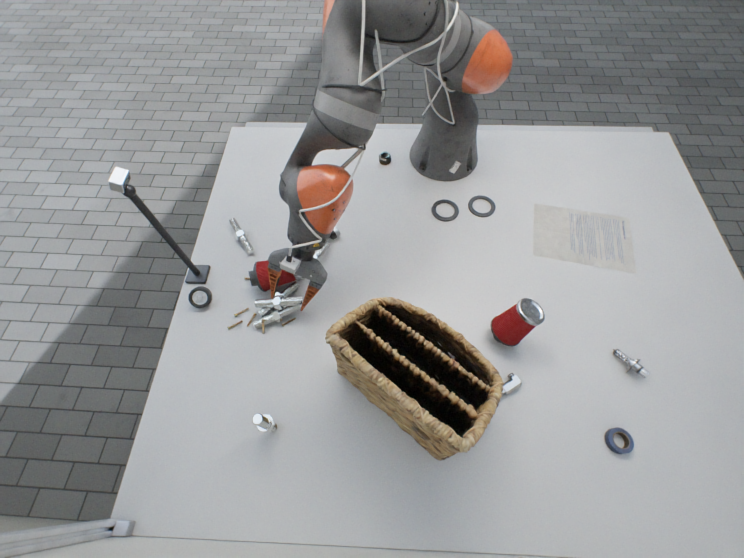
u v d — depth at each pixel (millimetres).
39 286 1958
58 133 2528
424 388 803
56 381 1716
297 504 832
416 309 921
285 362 987
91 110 2638
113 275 1983
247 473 863
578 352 988
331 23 700
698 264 1110
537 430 897
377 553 733
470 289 1082
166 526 816
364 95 715
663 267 1107
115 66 2886
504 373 964
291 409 930
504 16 3138
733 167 2280
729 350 983
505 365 974
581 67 2784
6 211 2207
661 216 1197
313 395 945
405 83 2727
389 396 737
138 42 3040
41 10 3308
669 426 897
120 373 1729
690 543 786
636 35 2972
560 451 874
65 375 1729
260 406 934
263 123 1446
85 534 725
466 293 1076
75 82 2797
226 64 2875
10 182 2318
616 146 1351
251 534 806
